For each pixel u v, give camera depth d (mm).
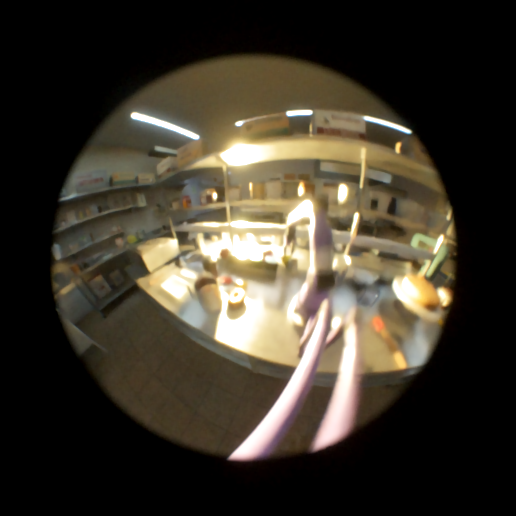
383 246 540
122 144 917
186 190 4143
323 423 282
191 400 479
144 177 1550
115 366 469
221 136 1915
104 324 837
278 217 2782
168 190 2457
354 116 217
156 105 555
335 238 676
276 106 1013
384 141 964
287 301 485
